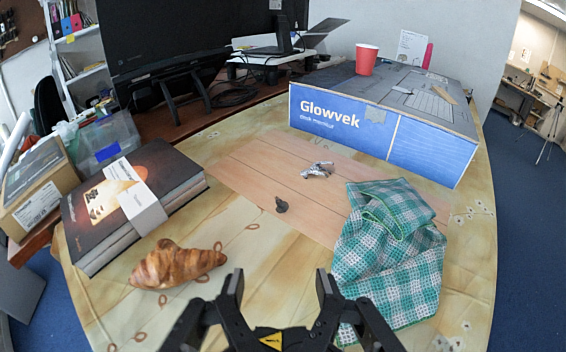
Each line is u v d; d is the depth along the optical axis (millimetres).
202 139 559
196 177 386
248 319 245
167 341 88
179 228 344
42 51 906
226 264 303
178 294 258
